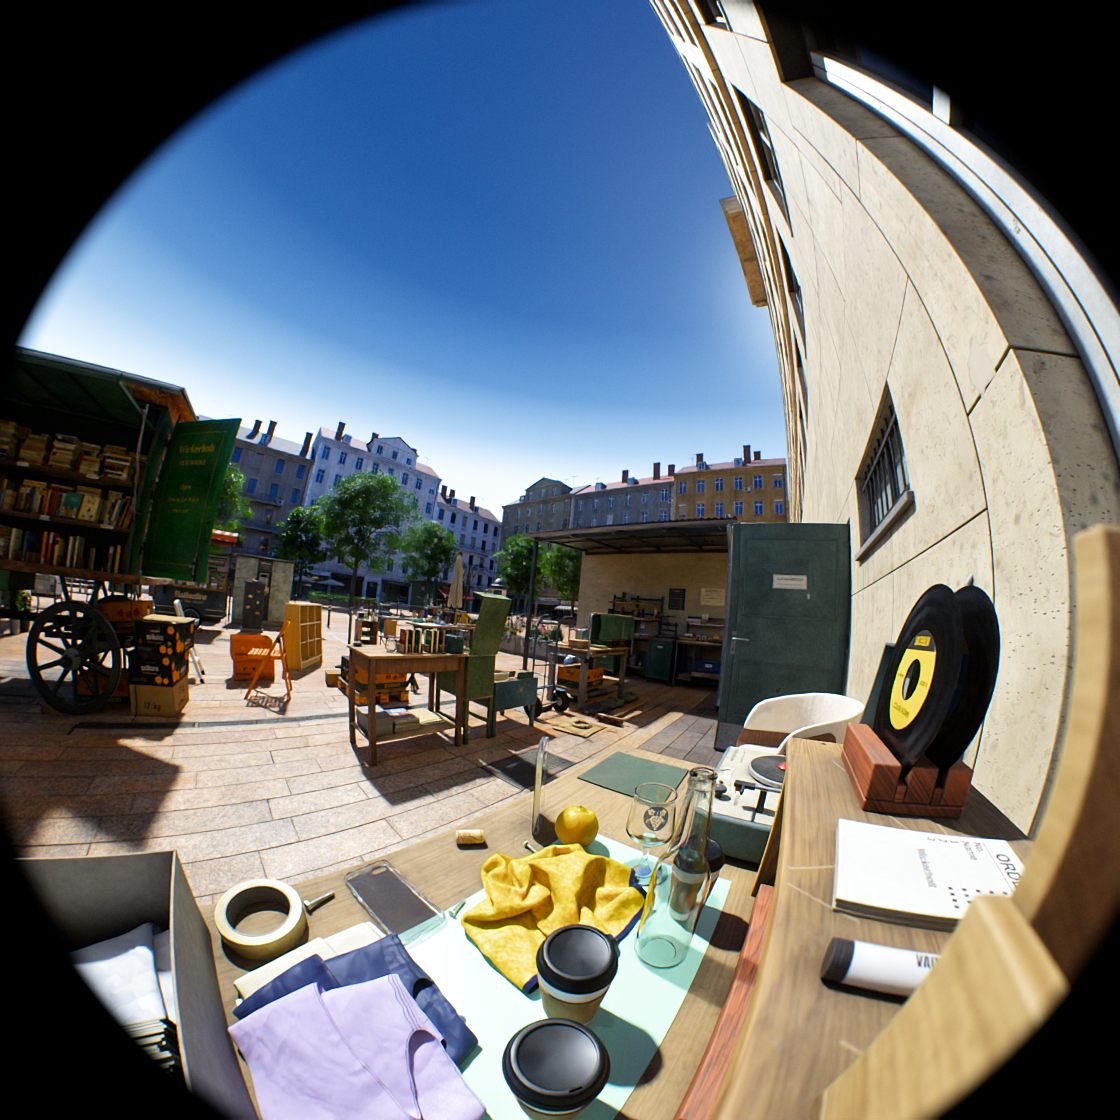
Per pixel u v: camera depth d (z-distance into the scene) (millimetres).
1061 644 228
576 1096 67
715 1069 97
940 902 67
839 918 89
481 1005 173
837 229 862
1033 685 292
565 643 4443
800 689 2466
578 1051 97
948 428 589
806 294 2301
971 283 259
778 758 620
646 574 7149
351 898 262
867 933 75
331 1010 102
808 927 89
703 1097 76
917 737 166
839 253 996
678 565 6755
